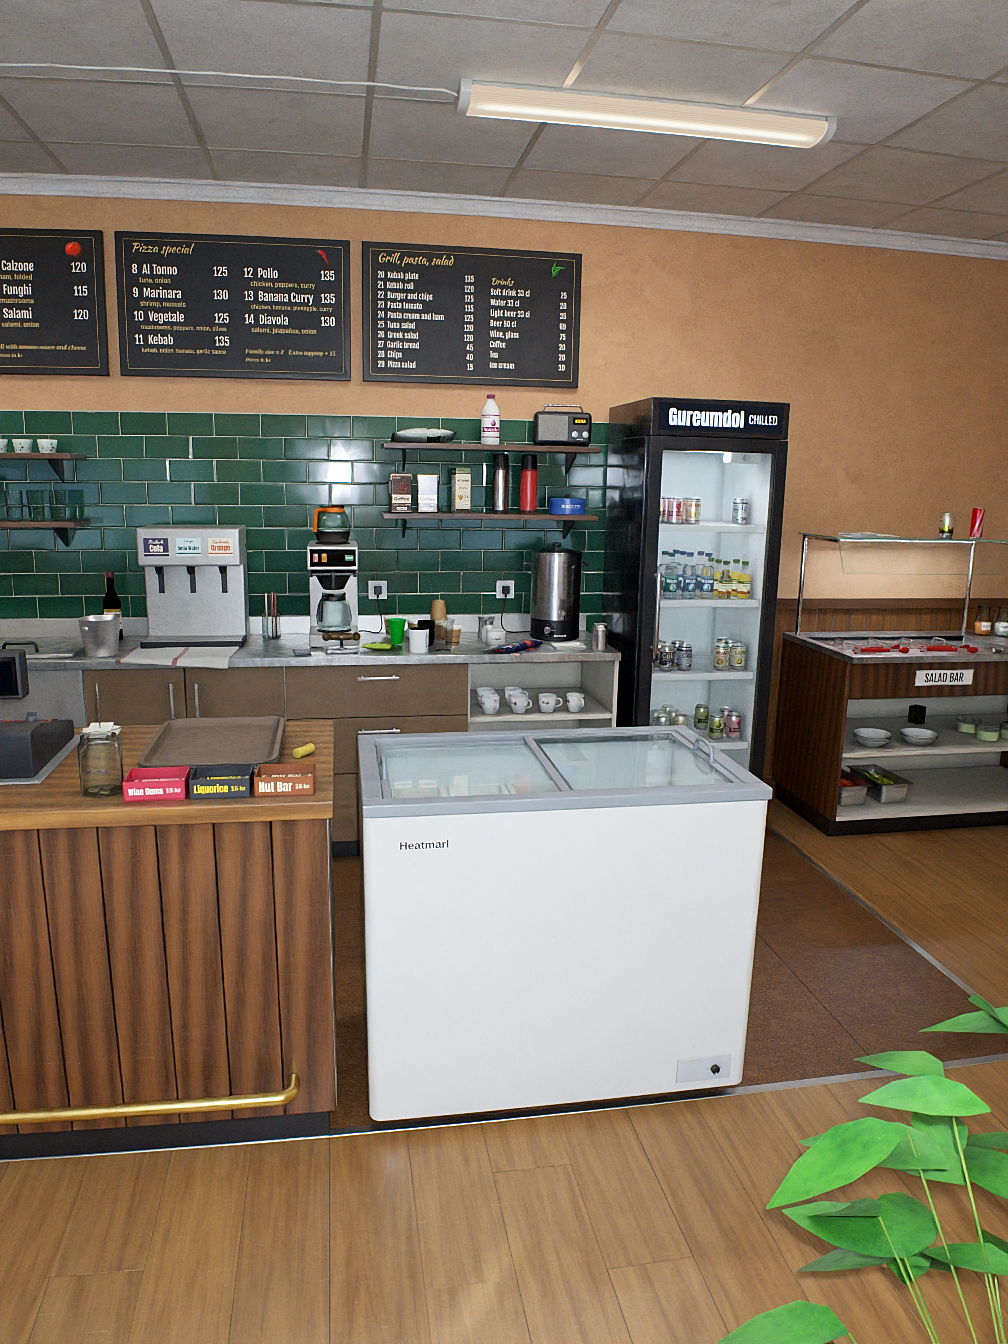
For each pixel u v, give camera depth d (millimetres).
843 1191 2116
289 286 3925
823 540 4319
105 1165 2153
